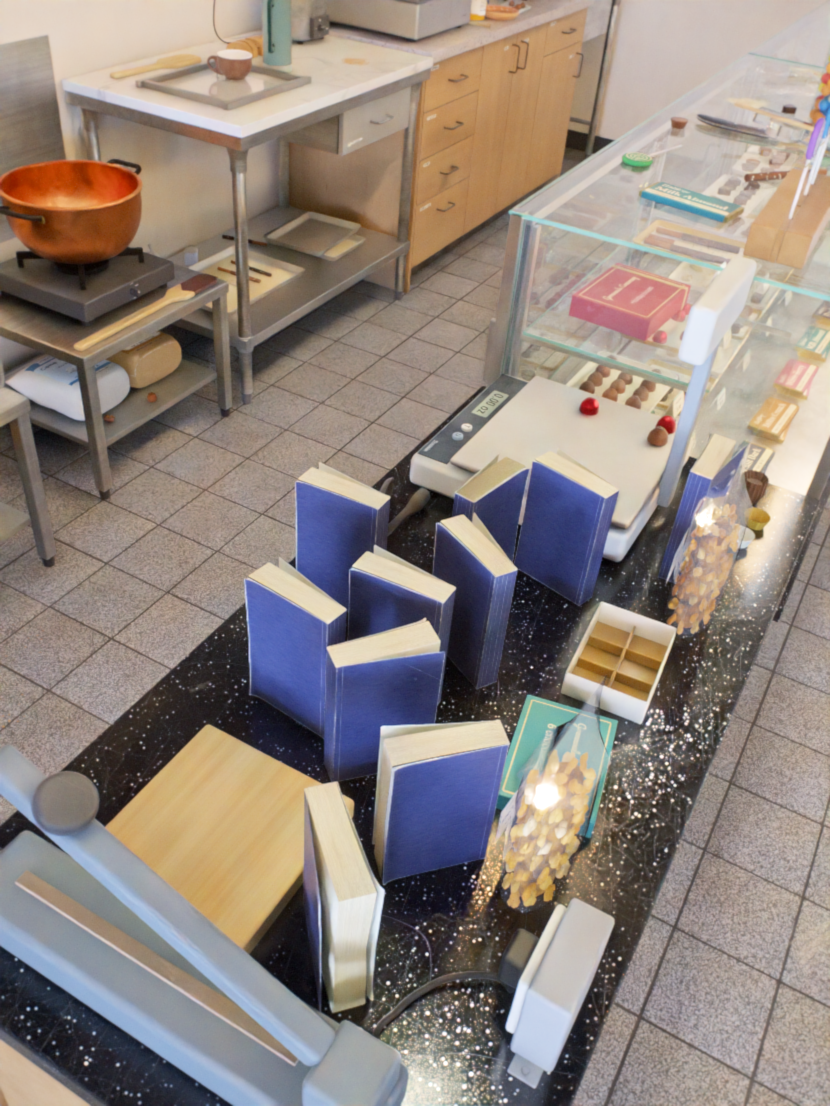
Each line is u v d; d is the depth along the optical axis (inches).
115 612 96.76
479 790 36.00
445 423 64.38
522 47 162.64
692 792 42.44
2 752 29.63
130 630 94.99
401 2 136.29
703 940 74.14
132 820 37.99
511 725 44.63
